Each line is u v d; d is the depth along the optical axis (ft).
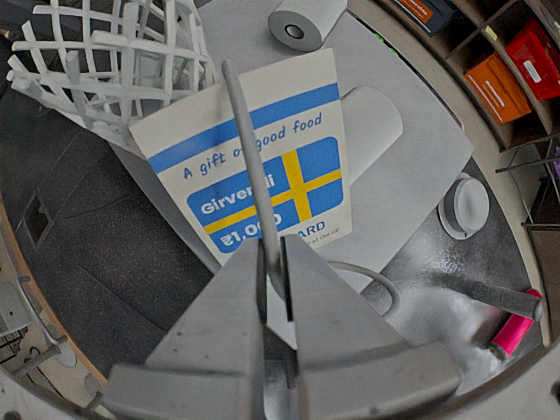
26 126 0.880
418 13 3.631
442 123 0.688
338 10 0.564
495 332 0.991
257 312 0.225
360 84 0.674
